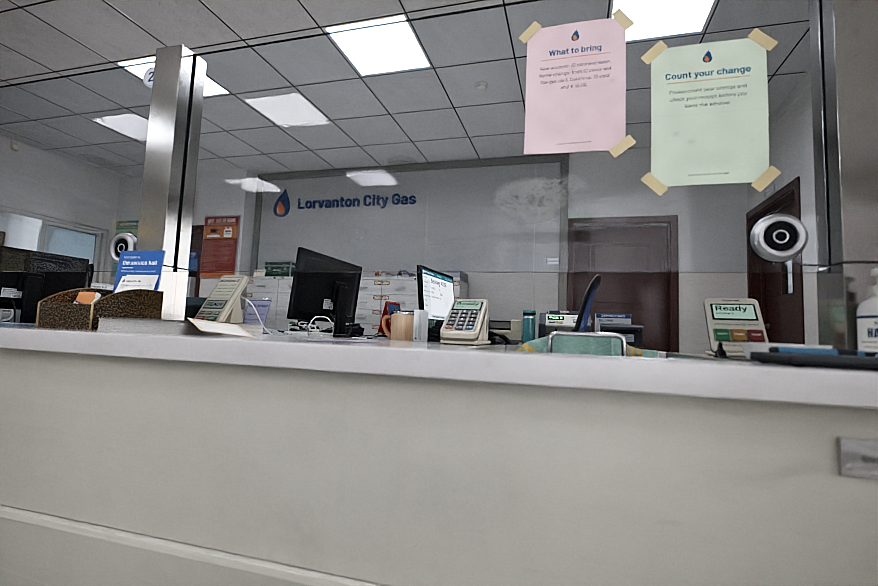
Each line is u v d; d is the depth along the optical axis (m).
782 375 0.531
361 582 0.670
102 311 1.035
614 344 1.086
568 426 0.615
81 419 0.854
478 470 0.643
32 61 3.493
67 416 0.864
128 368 0.834
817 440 0.537
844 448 0.526
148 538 0.779
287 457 0.727
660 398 0.588
